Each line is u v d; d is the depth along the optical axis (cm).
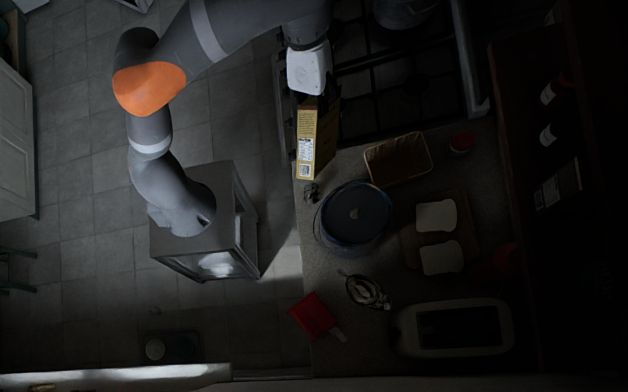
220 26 81.4
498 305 105.0
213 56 87.4
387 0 125.6
